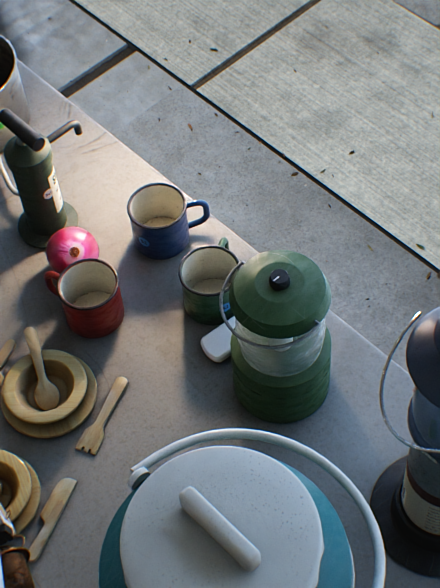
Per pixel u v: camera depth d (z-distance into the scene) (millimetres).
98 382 1568
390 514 1429
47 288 1665
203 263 1620
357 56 2953
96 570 1413
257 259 1386
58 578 1409
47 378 1562
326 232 2628
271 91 2897
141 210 1693
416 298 2510
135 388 1560
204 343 1574
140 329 1615
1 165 1768
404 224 2630
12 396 1522
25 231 1716
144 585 950
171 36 3033
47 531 1438
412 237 2607
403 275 2547
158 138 2825
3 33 3075
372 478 1464
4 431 1532
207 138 2816
